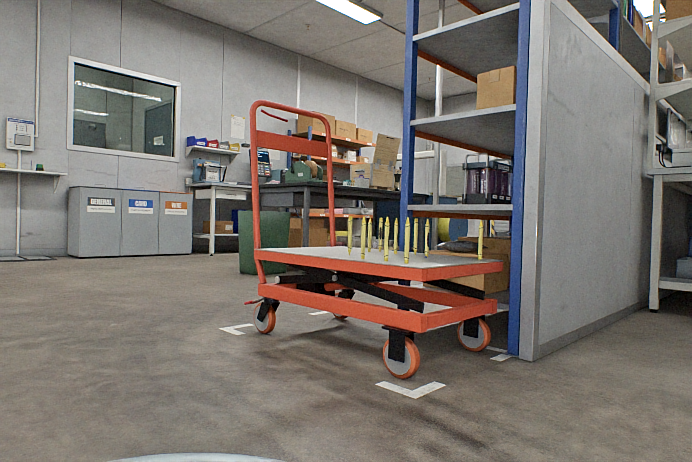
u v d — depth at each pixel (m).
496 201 1.958
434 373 1.421
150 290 2.822
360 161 7.504
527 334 1.583
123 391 1.206
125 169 5.298
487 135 2.134
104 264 4.180
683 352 1.748
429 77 8.001
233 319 2.090
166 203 5.227
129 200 4.936
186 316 2.124
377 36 6.313
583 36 1.833
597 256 2.052
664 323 2.276
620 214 2.299
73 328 1.845
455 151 9.136
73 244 4.735
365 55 7.052
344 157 7.414
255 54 6.507
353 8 5.401
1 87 4.453
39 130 4.687
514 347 1.636
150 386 1.247
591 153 1.948
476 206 1.745
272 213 3.779
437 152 5.084
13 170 4.338
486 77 1.823
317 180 4.001
